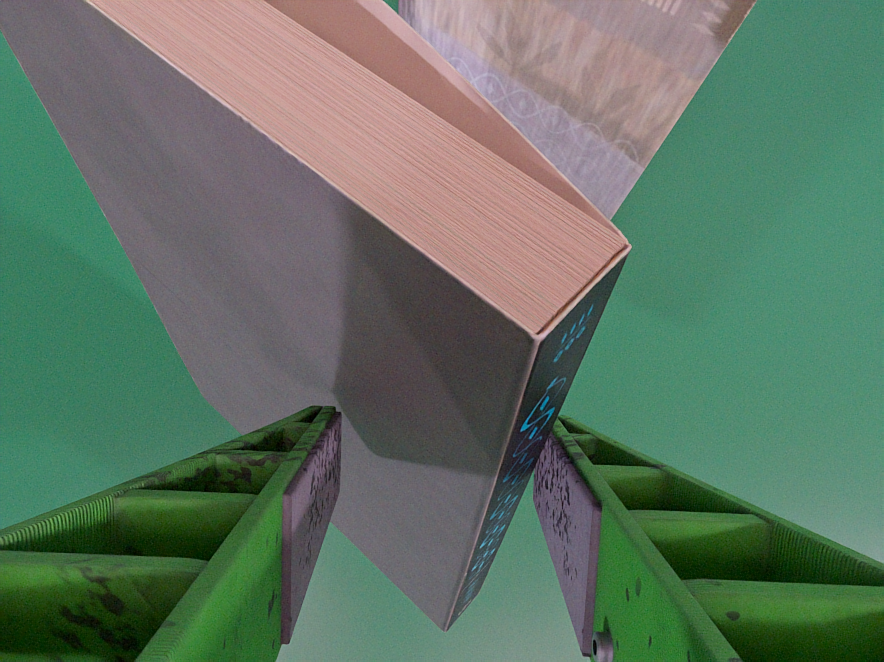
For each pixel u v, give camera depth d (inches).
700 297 13.01
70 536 2.63
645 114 9.61
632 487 3.46
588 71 9.47
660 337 12.76
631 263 13.15
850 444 12.34
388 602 11.28
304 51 3.11
